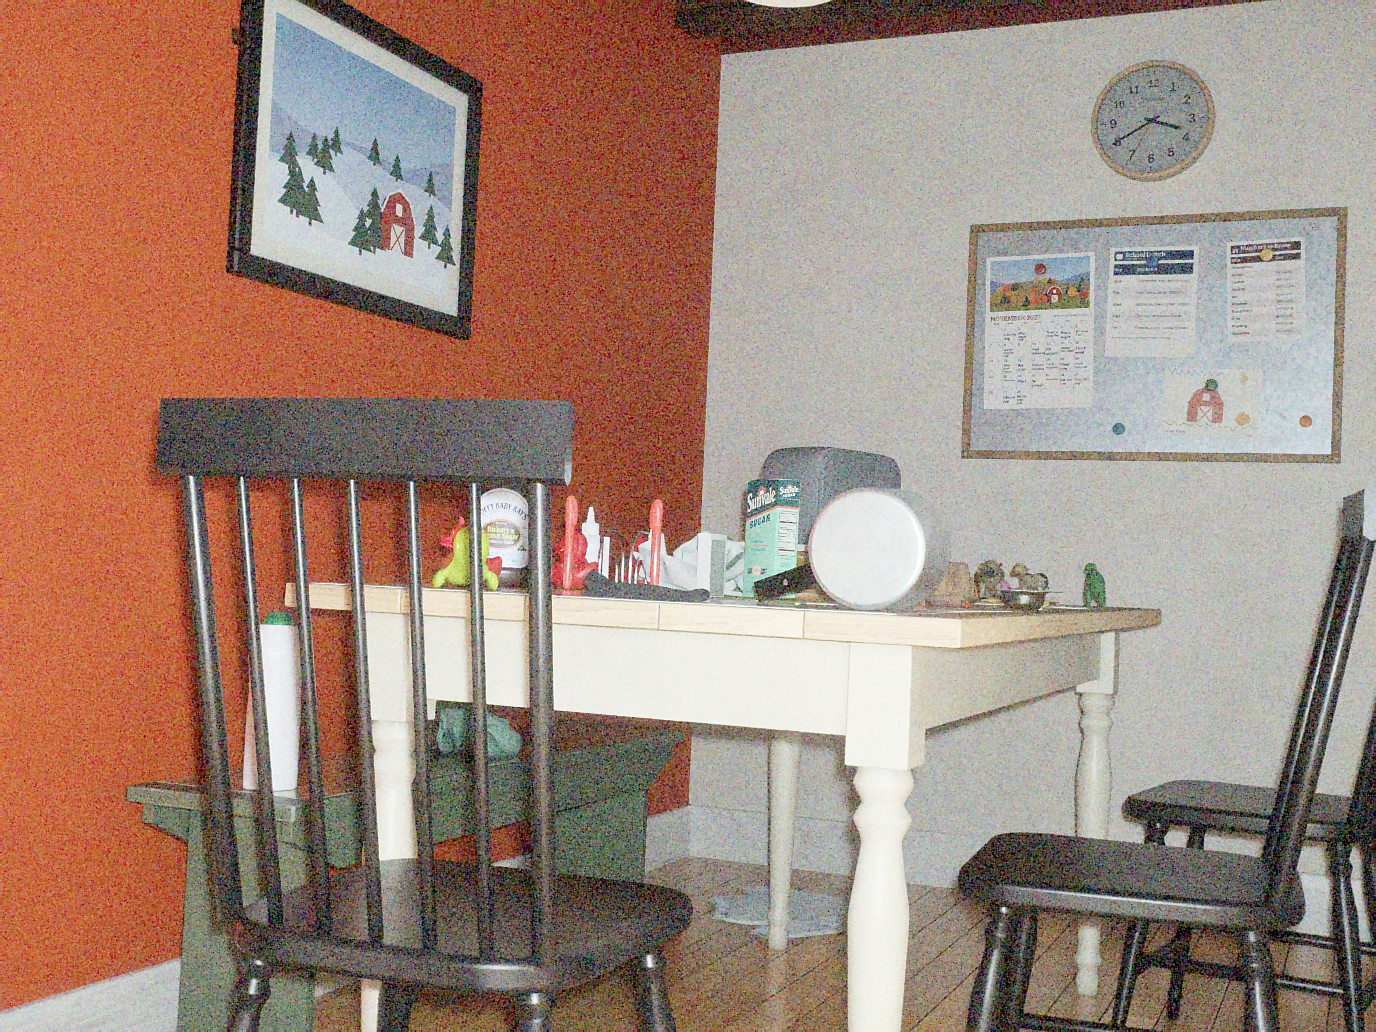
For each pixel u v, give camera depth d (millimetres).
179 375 2498
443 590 1925
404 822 1998
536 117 3528
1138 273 3987
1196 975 3280
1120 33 4047
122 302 2381
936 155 4227
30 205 2214
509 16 3408
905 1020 2851
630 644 1884
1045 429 4061
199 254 2533
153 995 2456
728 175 4470
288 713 2291
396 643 1987
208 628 1460
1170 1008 2925
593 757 2998
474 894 1646
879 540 1749
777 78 4425
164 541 2476
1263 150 3891
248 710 2288
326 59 2804
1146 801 2604
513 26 3425
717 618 1738
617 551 3960
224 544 2605
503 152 3399
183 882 2535
